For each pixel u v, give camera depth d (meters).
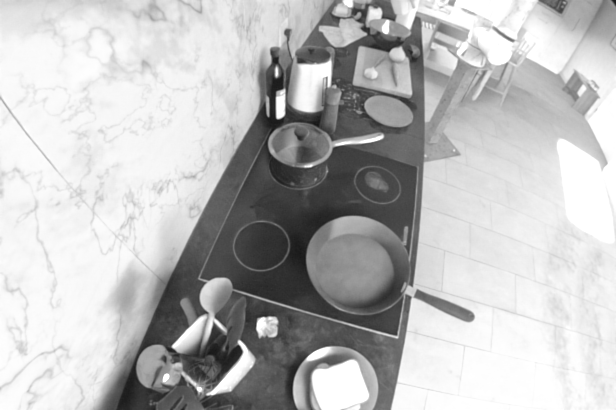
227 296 0.437
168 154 0.546
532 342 1.546
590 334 1.561
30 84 0.215
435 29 1.789
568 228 1.956
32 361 0.316
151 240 0.582
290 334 0.669
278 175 0.824
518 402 1.388
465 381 1.453
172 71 0.456
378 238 0.760
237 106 0.792
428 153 2.153
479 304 1.651
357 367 0.604
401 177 0.874
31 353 0.313
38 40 0.197
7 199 0.238
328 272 0.726
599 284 1.740
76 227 0.364
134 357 0.618
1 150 0.212
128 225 0.490
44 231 0.306
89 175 0.360
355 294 0.704
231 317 0.380
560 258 1.824
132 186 0.468
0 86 0.180
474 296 1.673
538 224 1.946
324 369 0.602
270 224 0.783
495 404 1.391
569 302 1.668
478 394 1.420
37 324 0.321
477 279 1.723
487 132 2.372
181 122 0.550
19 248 0.271
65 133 0.293
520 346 1.537
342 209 0.812
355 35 1.296
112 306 0.498
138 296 0.584
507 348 1.533
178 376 0.365
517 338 1.559
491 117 2.494
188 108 0.556
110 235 0.447
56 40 0.219
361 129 0.966
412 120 1.009
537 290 1.703
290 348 0.655
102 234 0.426
